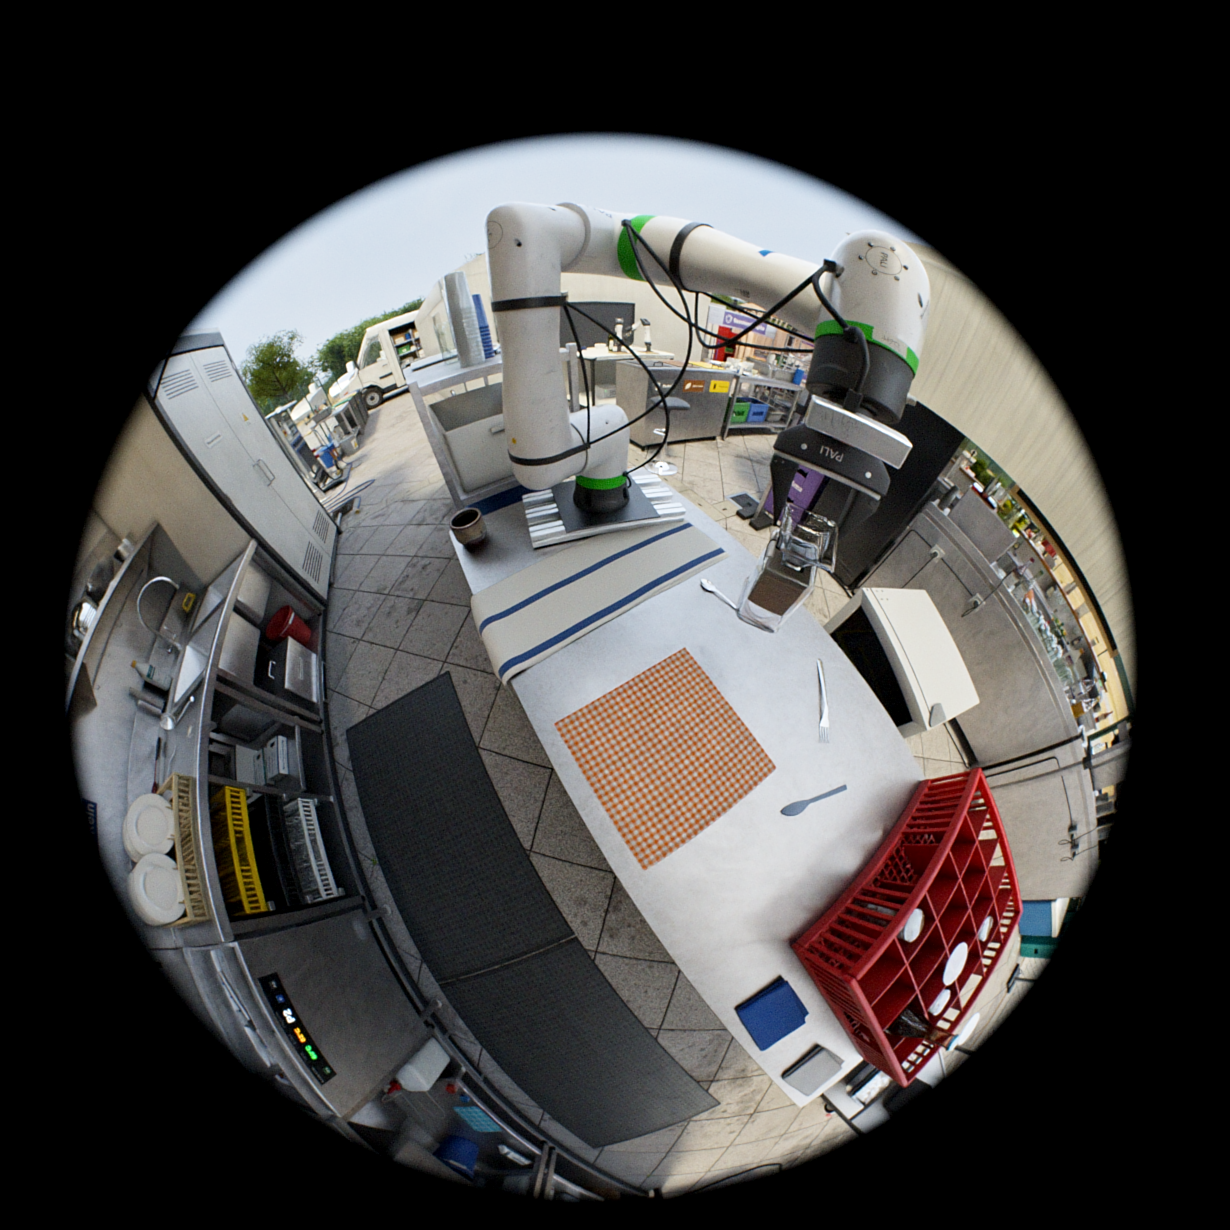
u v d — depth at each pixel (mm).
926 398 535
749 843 413
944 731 1284
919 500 988
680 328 2728
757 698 527
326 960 471
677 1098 477
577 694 535
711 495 2257
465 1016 730
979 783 272
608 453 539
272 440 1091
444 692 1466
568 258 169
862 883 332
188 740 450
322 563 1746
